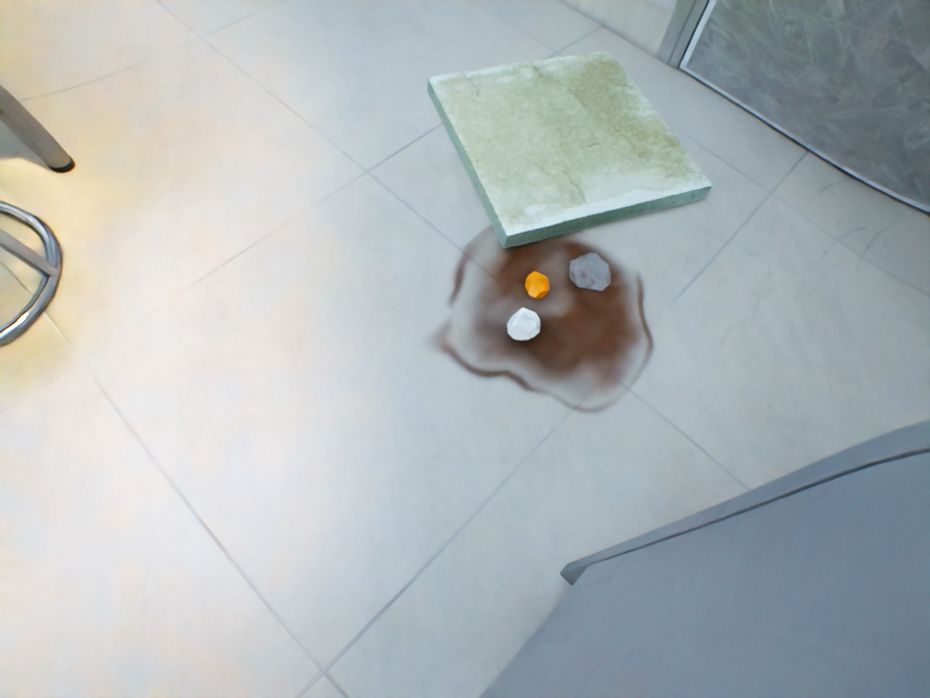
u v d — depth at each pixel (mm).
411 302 905
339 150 1055
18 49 1113
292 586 691
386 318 887
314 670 648
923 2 951
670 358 892
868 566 168
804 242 1040
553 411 832
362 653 661
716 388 873
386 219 984
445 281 930
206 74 1138
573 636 408
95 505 715
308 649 658
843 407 874
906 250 1052
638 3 1223
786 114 1150
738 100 1209
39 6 1176
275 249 934
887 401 886
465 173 1052
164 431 772
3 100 870
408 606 691
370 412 809
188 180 993
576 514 762
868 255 1039
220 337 848
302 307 885
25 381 789
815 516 220
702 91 1238
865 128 1067
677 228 1027
